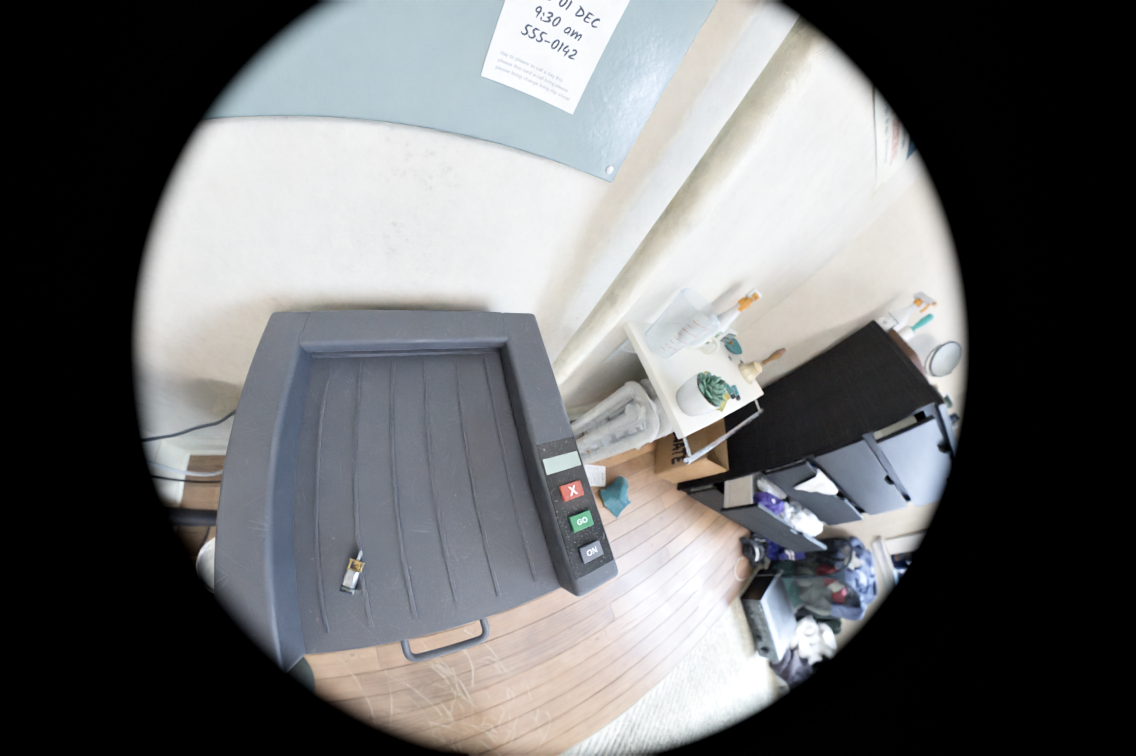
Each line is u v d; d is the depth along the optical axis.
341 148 0.144
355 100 0.114
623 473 1.123
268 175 0.128
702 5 0.092
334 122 0.125
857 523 0.789
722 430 1.090
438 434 0.243
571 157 0.212
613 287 0.341
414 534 0.178
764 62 0.135
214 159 0.090
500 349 0.331
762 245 0.437
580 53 0.128
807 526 0.685
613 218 0.306
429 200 0.219
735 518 0.817
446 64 0.117
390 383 0.251
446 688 0.390
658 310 0.563
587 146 0.205
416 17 0.082
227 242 0.147
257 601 0.071
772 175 0.276
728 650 0.658
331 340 0.211
